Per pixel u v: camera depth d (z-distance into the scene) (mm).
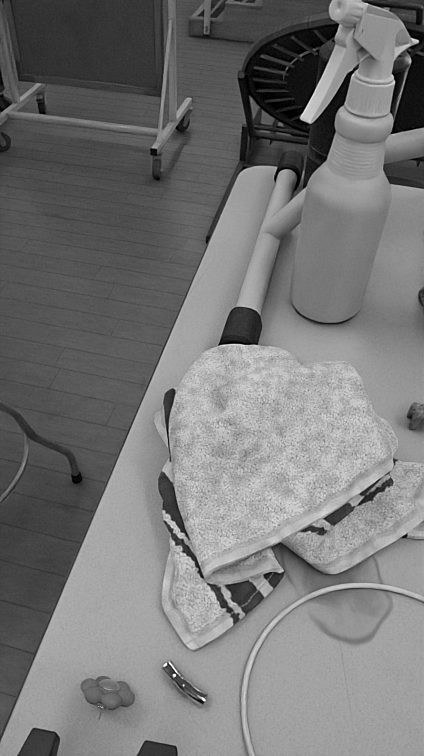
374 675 343
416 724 325
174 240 1950
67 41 2175
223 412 395
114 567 386
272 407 401
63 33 2156
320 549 382
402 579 386
